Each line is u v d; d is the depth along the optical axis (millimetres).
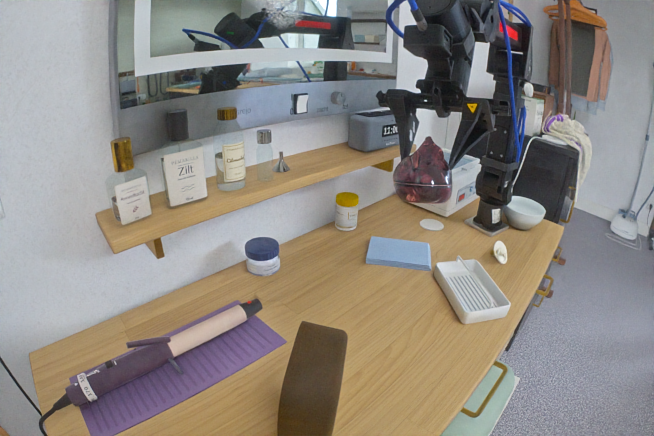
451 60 385
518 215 744
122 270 481
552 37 1975
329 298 552
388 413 358
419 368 421
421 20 316
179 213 427
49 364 351
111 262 463
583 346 1302
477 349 445
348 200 721
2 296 325
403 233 750
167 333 451
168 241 531
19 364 355
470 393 378
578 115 2574
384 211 846
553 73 2078
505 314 497
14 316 345
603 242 2226
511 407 1074
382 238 703
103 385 312
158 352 368
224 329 435
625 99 2161
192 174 436
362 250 685
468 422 597
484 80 1229
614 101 2254
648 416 819
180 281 571
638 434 764
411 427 338
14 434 338
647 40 1768
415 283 590
